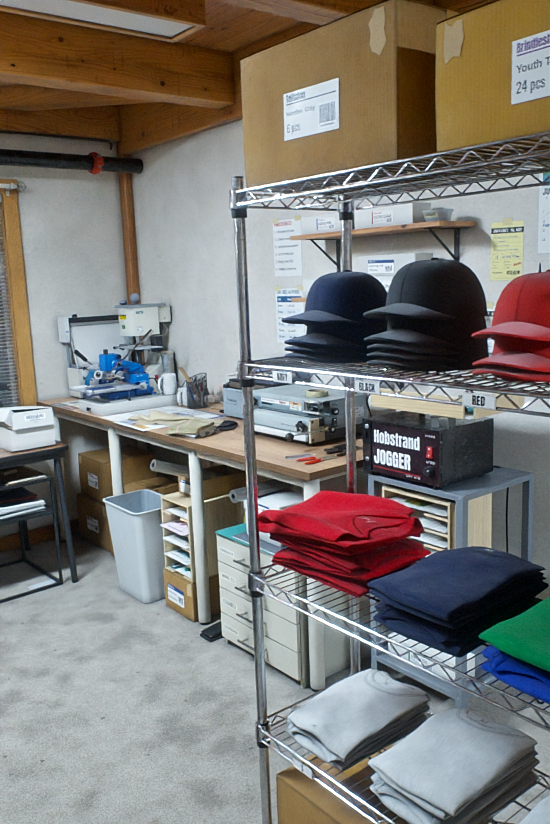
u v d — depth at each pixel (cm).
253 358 416.4
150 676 315.9
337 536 156.9
